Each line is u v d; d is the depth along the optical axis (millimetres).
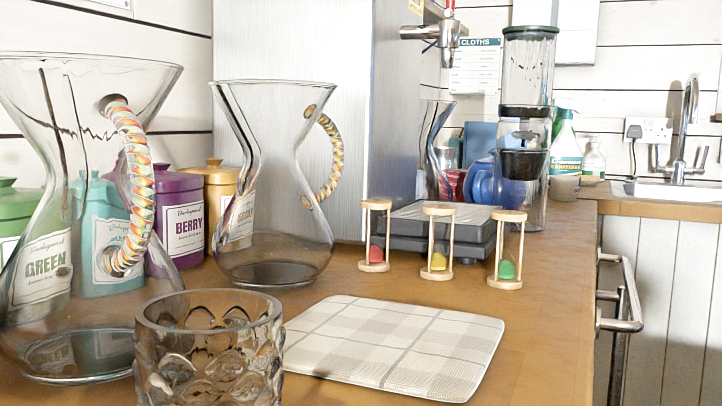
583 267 826
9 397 411
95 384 434
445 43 889
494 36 2235
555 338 552
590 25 1994
